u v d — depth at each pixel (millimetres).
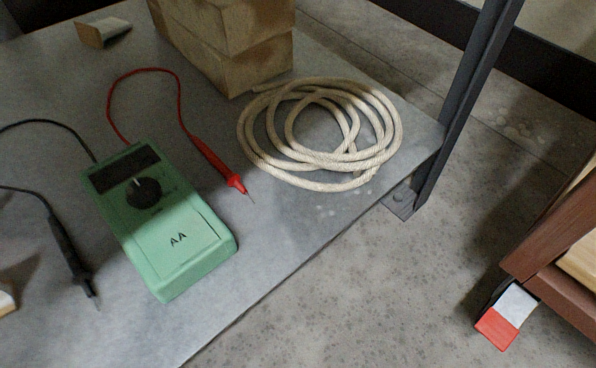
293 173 422
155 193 344
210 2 404
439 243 549
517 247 362
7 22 570
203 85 513
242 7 414
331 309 486
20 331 311
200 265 324
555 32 696
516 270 379
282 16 468
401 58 830
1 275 340
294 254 361
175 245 322
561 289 352
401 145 453
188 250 319
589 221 288
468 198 600
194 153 437
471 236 558
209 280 343
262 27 454
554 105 747
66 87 503
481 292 505
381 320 479
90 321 317
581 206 286
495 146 673
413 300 496
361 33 888
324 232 377
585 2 636
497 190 612
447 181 620
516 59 770
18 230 369
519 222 575
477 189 612
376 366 445
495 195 605
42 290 333
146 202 340
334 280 510
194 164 426
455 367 447
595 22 640
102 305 326
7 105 479
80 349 304
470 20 800
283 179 410
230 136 455
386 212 580
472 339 467
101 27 565
